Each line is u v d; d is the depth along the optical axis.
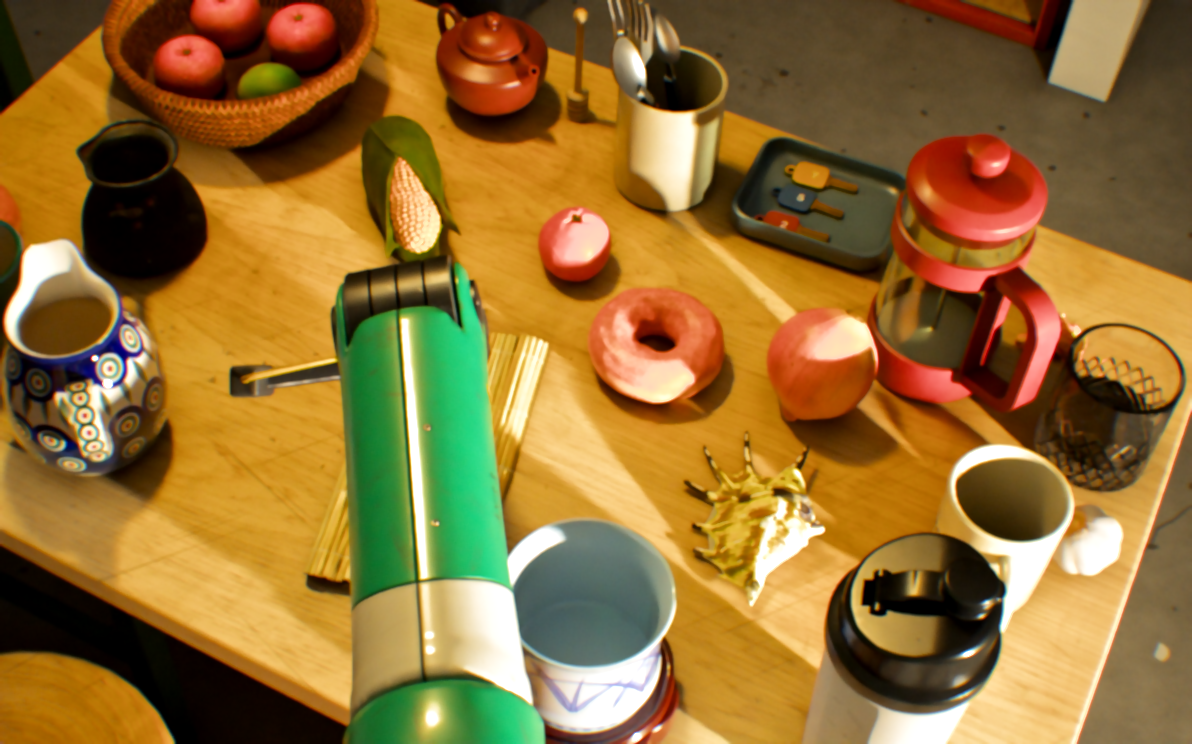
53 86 1.399
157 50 1.408
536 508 1.129
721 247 1.299
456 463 0.758
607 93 1.416
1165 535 2.036
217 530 1.107
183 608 1.065
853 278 1.282
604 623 1.018
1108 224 2.400
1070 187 2.449
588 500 1.135
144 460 1.142
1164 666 1.911
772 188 1.333
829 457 1.167
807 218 1.317
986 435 1.185
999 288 1.095
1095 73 2.550
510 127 1.383
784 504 1.089
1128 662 1.914
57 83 1.401
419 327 0.813
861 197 1.336
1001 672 1.056
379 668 0.680
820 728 0.944
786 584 1.096
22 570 1.941
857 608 0.860
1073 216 2.408
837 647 0.869
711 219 1.319
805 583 1.097
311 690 1.032
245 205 1.311
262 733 1.815
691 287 1.270
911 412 1.196
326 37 1.381
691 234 1.307
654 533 1.119
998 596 0.835
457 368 0.804
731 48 2.632
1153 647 1.928
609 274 1.276
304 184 1.329
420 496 0.739
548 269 1.260
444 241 1.292
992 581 0.837
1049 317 1.076
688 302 1.211
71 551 1.090
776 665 1.055
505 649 0.696
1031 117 2.551
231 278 1.259
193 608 1.066
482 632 0.693
